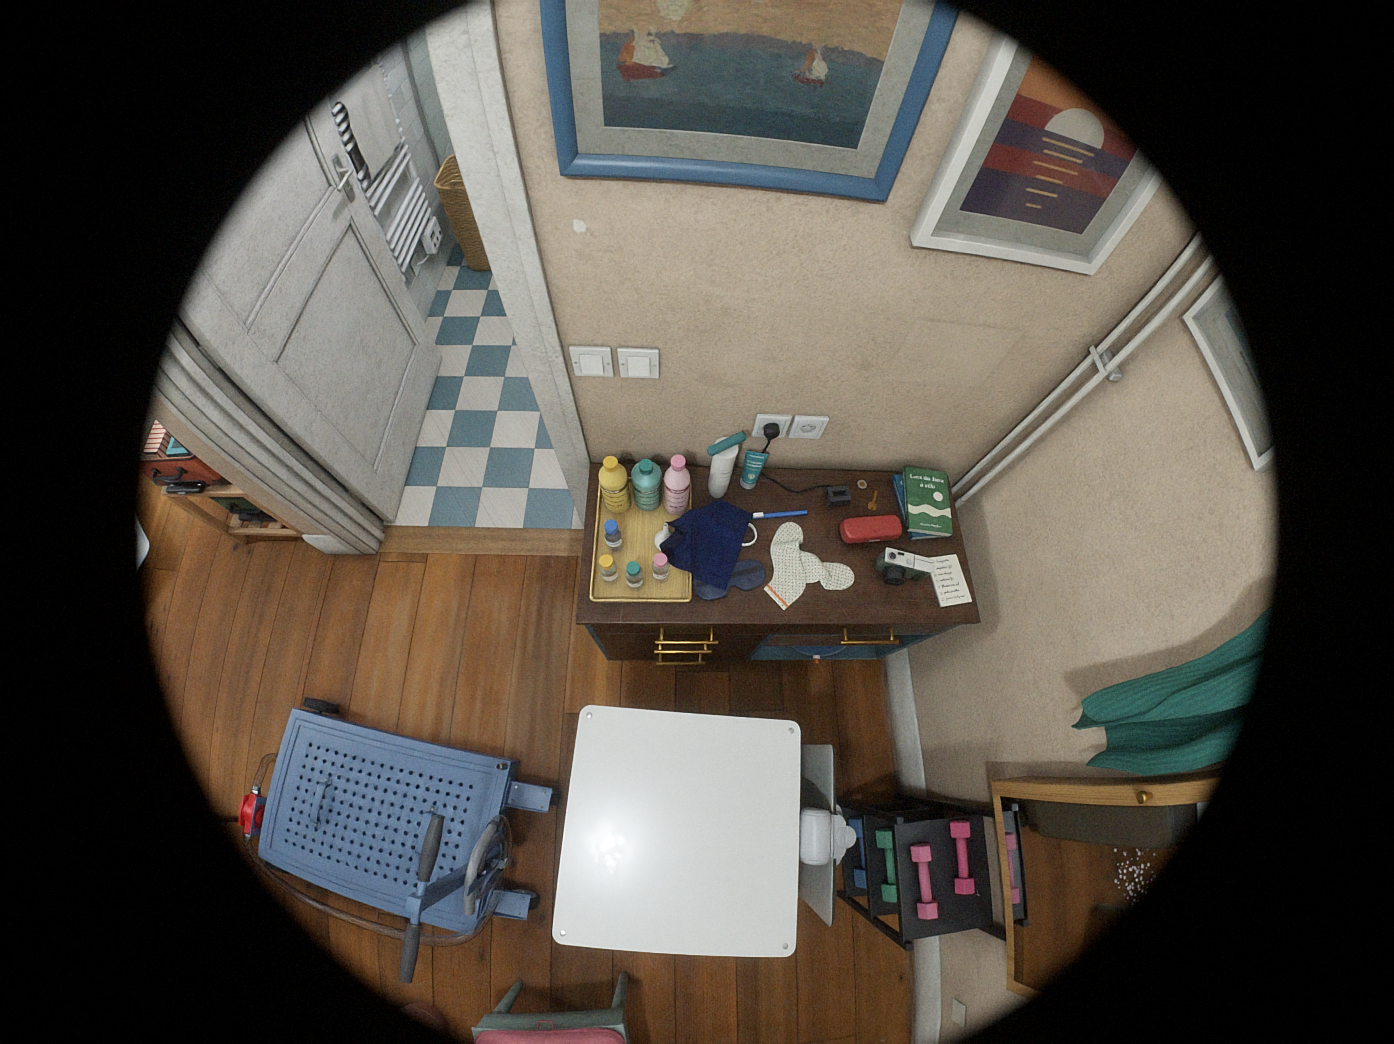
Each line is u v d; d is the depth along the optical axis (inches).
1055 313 34.34
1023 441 47.40
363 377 68.85
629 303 34.13
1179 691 25.50
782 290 33.29
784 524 50.73
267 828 53.32
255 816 53.38
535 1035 40.65
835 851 36.20
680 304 34.31
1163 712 26.30
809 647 67.54
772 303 34.32
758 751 38.53
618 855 34.75
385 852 54.71
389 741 59.88
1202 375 27.97
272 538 76.32
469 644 72.78
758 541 49.88
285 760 57.25
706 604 46.82
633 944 32.37
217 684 65.95
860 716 73.21
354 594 74.07
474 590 76.13
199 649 67.58
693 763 37.81
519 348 37.17
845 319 35.66
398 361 78.30
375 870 53.69
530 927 58.63
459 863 55.27
